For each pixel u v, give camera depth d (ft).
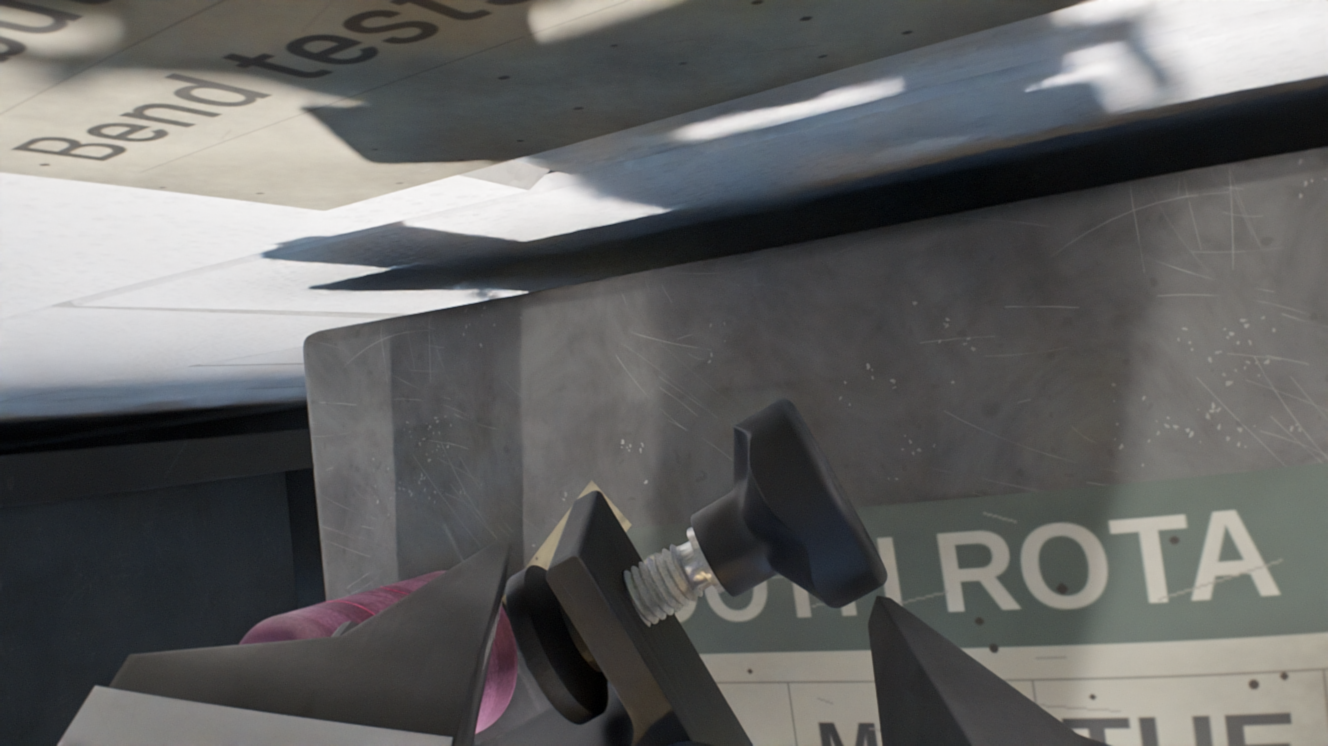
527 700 1.064
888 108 0.708
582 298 1.022
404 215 0.865
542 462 1.048
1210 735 0.765
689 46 0.516
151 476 3.470
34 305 1.112
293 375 2.609
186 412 3.921
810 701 0.915
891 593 0.879
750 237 1.212
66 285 1.016
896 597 0.877
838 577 0.527
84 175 0.618
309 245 0.967
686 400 0.969
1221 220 0.757
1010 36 0.586
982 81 0.676
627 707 0.535
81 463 3.262
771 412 0.555
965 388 0.848
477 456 1.087
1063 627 0.814
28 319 1.225
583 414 1.024
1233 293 0.755
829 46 0.539
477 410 1.086
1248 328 0.751
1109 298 0.795
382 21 0.444
